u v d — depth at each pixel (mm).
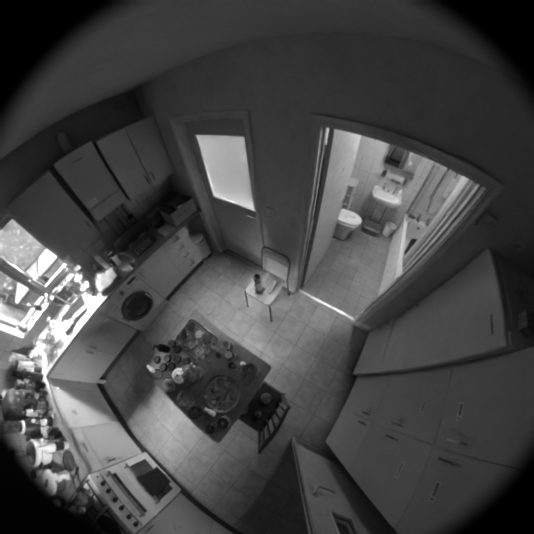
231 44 519
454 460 291
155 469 1008
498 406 272
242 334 2115
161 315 2254
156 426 1439
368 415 1032
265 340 2069
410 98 438
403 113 500
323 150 907
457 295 742
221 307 2325
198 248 2570
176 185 2052
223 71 694
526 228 407
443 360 633
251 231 2112
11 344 770
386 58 366
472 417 343
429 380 695
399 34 255
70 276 1369
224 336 1385
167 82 870
